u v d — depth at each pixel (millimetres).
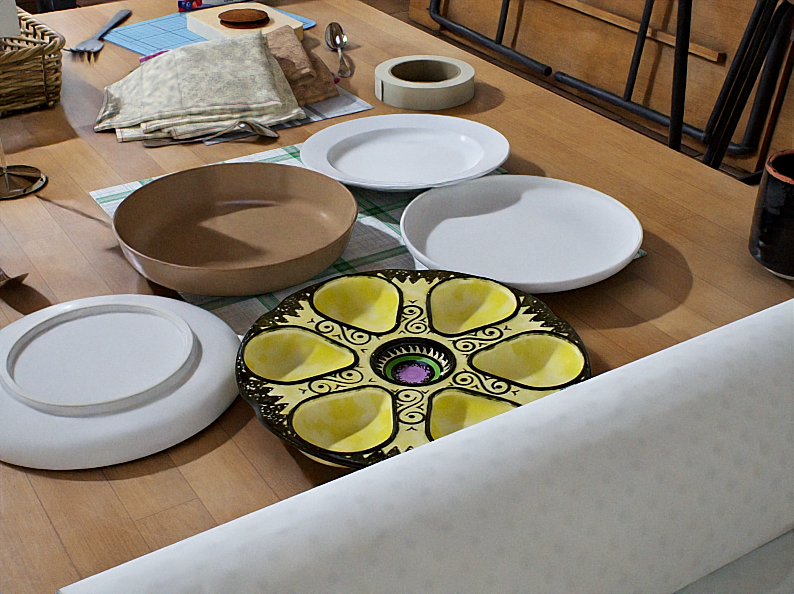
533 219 985
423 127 1147
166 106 1194
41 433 713
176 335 803
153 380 756
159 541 653
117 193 1052
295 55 1264
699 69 2969
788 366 640
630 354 821
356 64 1374
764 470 611
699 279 916
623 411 594
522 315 817
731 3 2860
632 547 566
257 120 1193
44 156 1134
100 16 1547
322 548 508
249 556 499
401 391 743
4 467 711
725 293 897
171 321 816
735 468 602
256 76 1222
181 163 1118
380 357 784
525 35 3527
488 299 855
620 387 609
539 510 549
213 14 1479
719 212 1022
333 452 681
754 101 2772
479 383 750
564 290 869
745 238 978
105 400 728
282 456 720
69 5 3662
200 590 484
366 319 842
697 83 2980
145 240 954
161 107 1194
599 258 924
